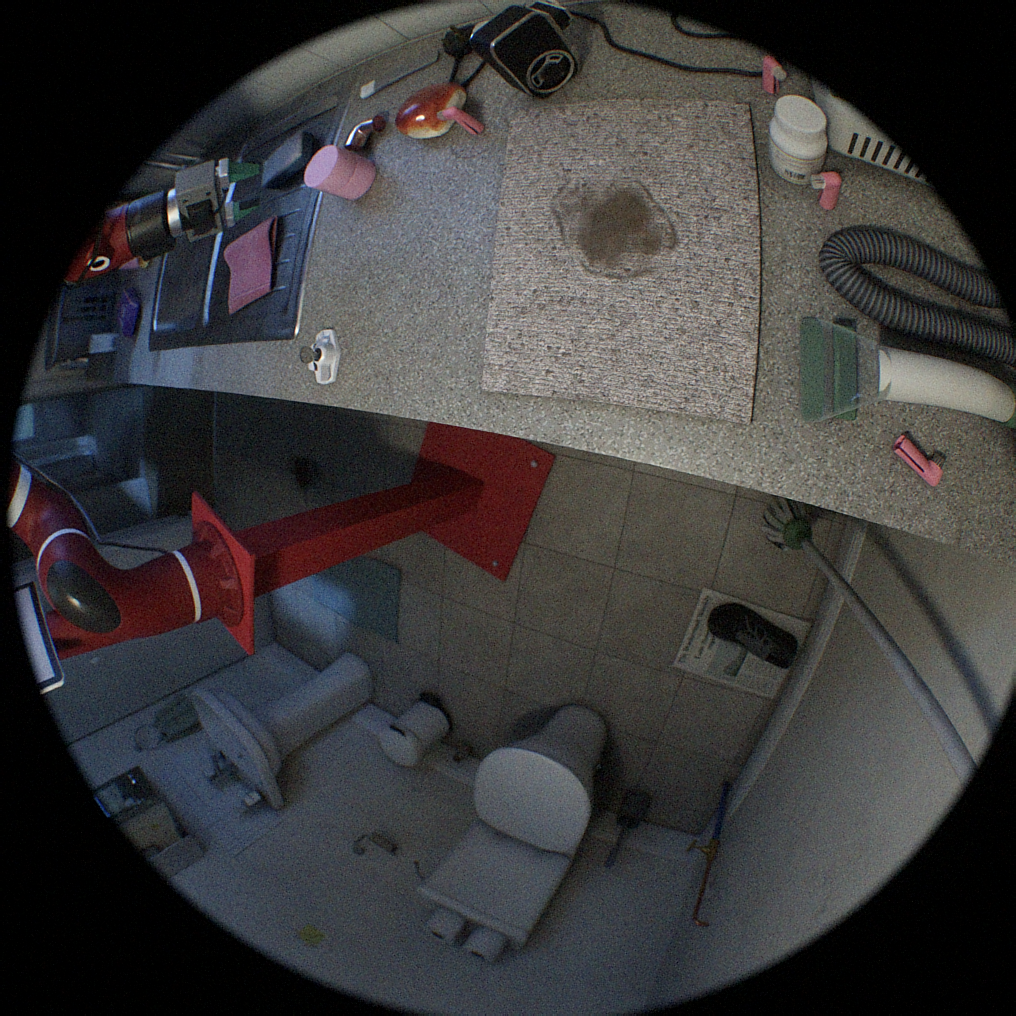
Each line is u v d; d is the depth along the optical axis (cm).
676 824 151.7
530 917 98.9
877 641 49.4
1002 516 26.0
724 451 38.5
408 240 47.4
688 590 133.7
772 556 120.7
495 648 168.6
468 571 166.3
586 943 101.0
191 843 94.3
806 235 30.3
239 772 139.6
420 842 139.2
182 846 90.1
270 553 80.6
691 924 93.0
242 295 62.4
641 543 137.2
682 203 33.7
